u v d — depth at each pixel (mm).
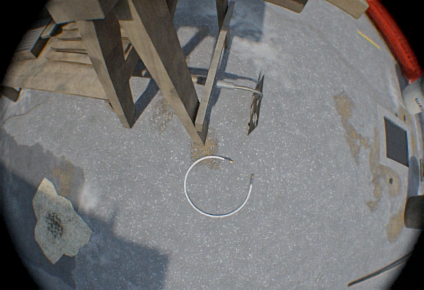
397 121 1062
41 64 552
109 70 370
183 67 421
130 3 182
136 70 739
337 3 83
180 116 561
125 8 190
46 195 724
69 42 563
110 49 328
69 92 543
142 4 202
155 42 272
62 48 557
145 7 211
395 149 1029
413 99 987
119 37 346
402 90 1135
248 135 875
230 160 851
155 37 267
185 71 440
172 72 369
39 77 540
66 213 725
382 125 1021
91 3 132
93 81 560
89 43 265
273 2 124
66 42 562
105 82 417
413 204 843
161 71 343
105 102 568
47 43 575
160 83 390
